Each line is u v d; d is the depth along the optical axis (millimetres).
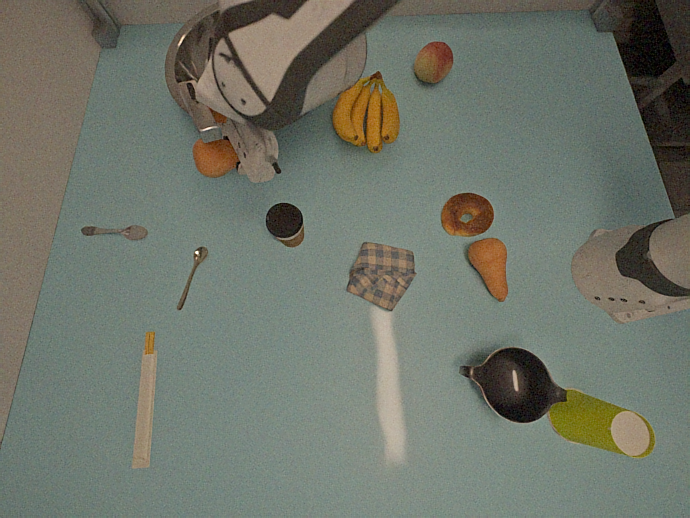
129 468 514
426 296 582
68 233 632
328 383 544
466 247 607
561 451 508
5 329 538
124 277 604
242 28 239
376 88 647
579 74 715
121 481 509
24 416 539
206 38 667
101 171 671
